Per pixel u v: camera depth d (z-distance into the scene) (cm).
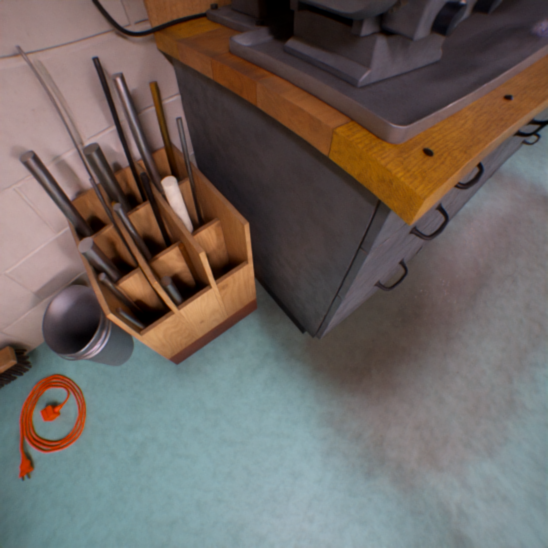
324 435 85.6
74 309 84.7
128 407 89.8
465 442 80.6
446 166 28.7
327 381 93.9
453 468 77.3
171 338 78.8
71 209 57.9
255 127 48.4
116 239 71.7
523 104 35.8
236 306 91.9
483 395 87.4
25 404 87.9
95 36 46.9
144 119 68.1
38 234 69.4
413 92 35.9
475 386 89.2
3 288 71.7
